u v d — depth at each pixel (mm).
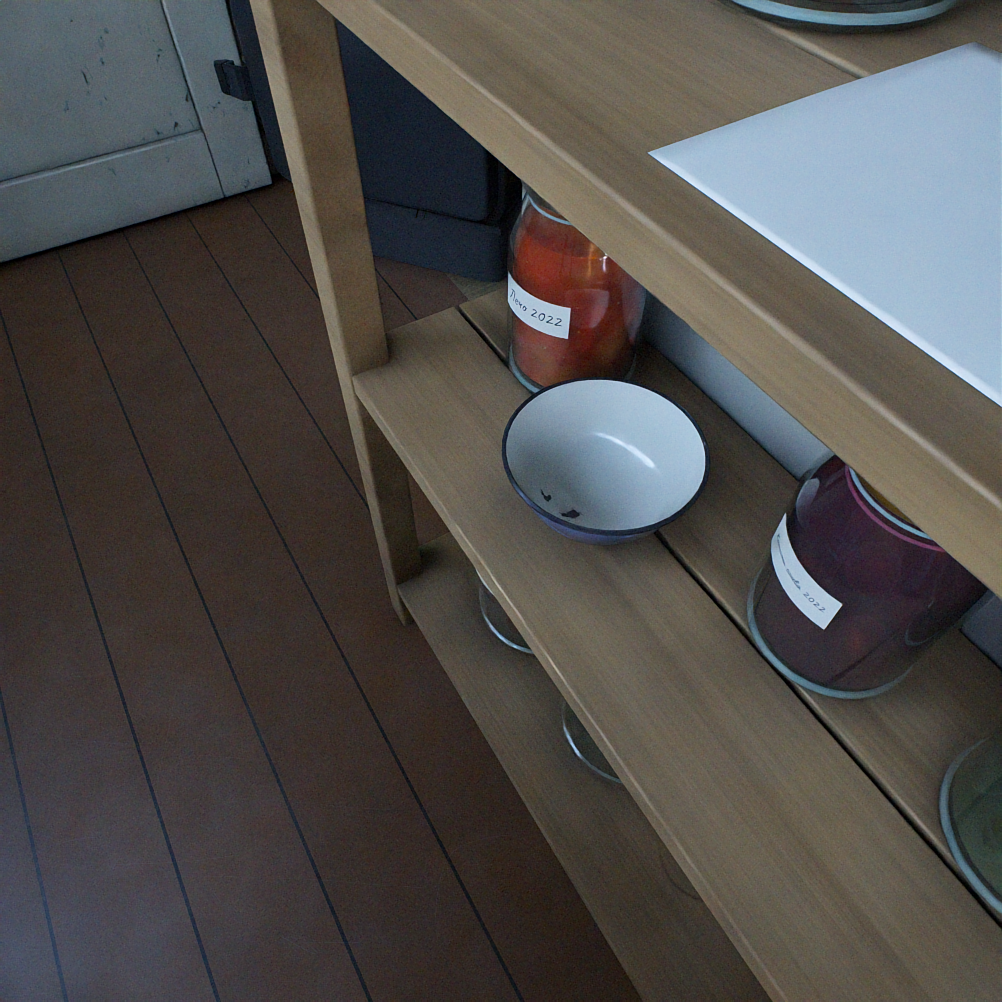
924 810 396
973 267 184
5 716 857
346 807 799
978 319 173
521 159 238
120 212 1398
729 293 182
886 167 212
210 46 1288
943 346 167
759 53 257
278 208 1476
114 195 1372
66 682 882
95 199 1360
